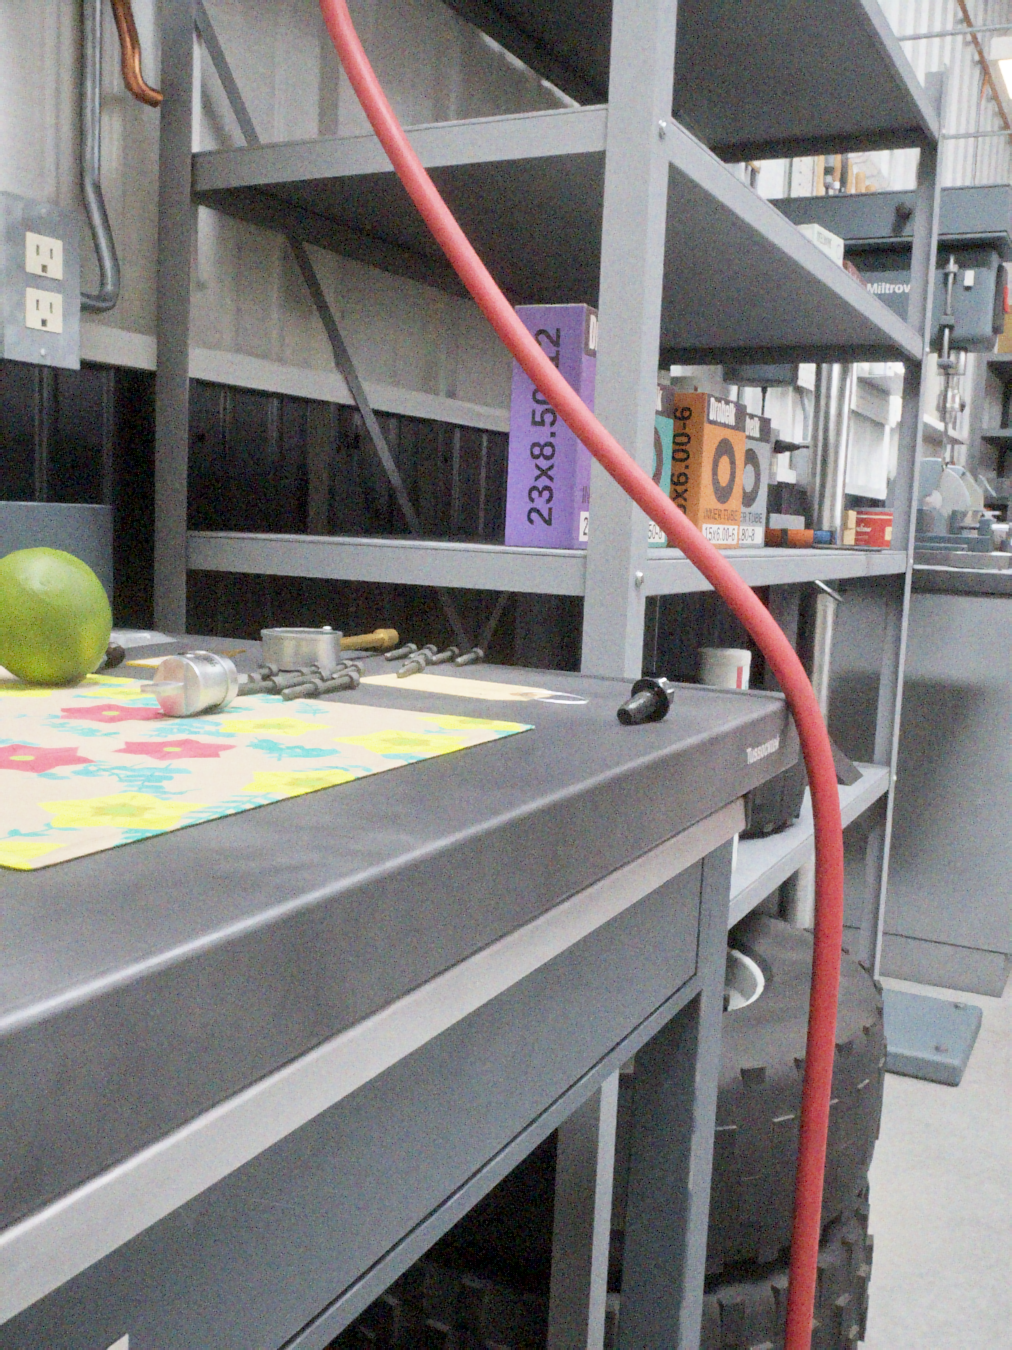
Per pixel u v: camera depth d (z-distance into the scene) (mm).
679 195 1146
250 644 974
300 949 341
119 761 503
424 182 828
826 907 782
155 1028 292
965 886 2729
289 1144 407
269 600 1322
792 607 2842
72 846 376
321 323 1346
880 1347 1527
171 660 608
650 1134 829
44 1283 277
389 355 1482
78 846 376
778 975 1318
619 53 903
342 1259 443
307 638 809
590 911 543
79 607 680
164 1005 294
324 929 351
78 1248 285
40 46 996
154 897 335
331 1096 373
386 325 1471
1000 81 3230
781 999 1242
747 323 1842
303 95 1295
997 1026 2562
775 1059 1117
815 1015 795
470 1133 524
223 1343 385
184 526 1118
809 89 1783
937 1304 1618
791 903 2495
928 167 1935
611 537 940
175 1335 364
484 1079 531
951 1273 1688
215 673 618
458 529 1660
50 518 1000
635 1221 840
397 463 1514
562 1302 1018
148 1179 306
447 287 1513
